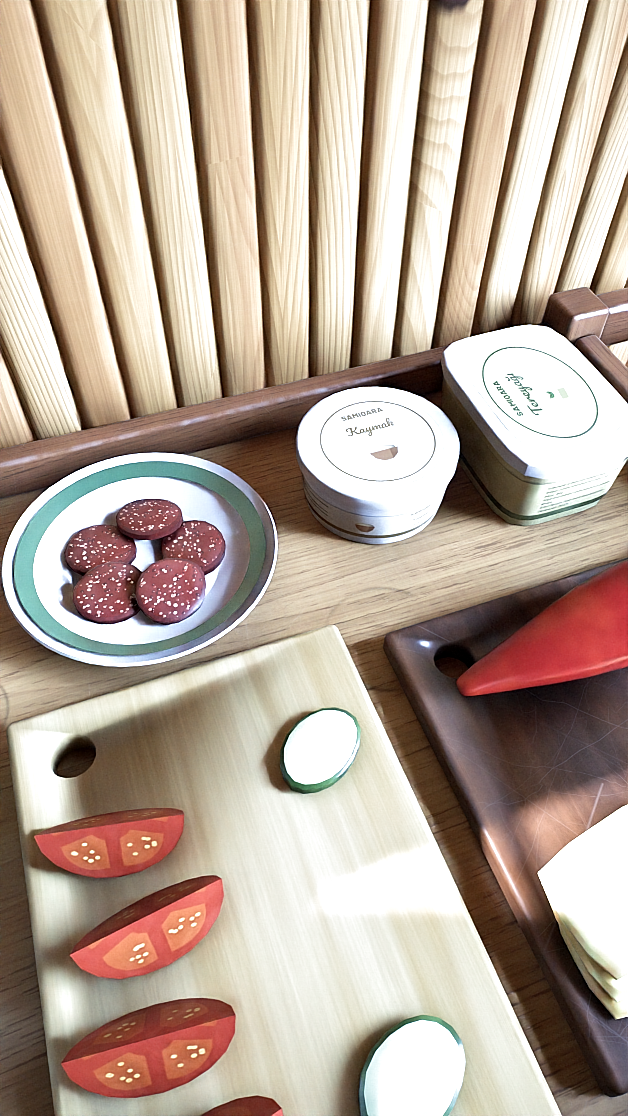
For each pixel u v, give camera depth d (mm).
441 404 505
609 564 435
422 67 424
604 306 535
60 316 452
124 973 301
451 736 370
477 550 460
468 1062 290
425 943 315
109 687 402
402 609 434
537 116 463
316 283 497
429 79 426
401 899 325
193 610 419
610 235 557
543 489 440
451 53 418
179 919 304
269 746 366
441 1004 302
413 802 350
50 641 396
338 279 499
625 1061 291
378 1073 282
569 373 471
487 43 423
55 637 397
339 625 427
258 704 379
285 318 507
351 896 325
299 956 311
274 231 458
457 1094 280
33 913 321
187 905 303
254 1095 284
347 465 438
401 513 438
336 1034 295
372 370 518
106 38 360
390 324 542
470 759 363
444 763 367
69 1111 281
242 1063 290
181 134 401
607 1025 298
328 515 453
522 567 452
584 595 378
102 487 469
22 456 466
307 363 544
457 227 503
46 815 345
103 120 383
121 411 517
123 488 471
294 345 526
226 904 323
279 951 312
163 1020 285
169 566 427
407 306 536
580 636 370
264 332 515
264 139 418
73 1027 296
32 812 346
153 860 327
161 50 370
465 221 500
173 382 520
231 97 396
